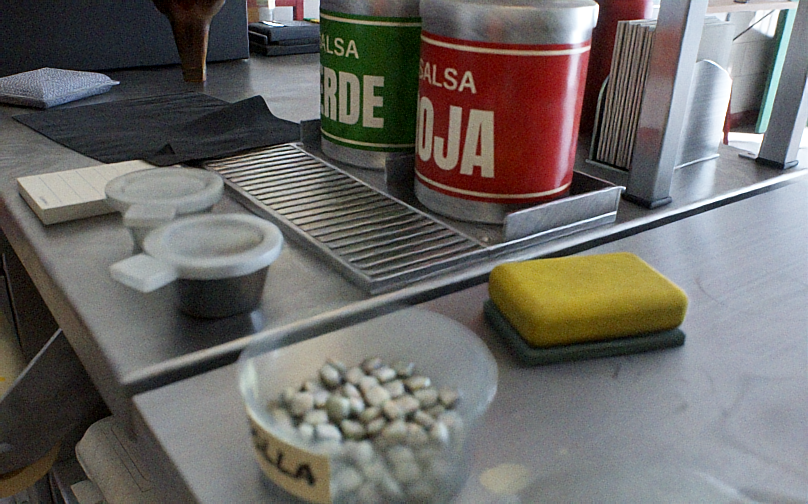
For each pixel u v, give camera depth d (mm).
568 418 326
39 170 598
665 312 372
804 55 649
